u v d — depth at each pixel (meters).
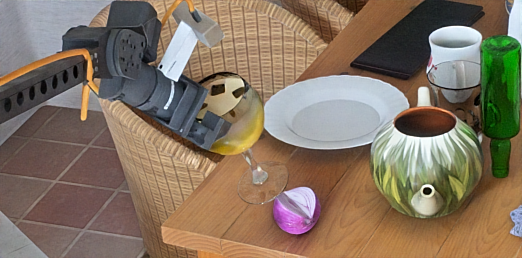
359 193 1.960
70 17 3.752
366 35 2.432
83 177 3.562
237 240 1.880
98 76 1.503
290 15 2.674
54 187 3.529
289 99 2.194
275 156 2.077
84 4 3.709
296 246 1.853
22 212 3.432
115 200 3.444
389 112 2.127
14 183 3.566
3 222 2.024
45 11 3.774
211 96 1.741
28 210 3.441
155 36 1.632
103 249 3.248
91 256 3.225
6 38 3.730
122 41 1.518
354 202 1.940
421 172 1.812
